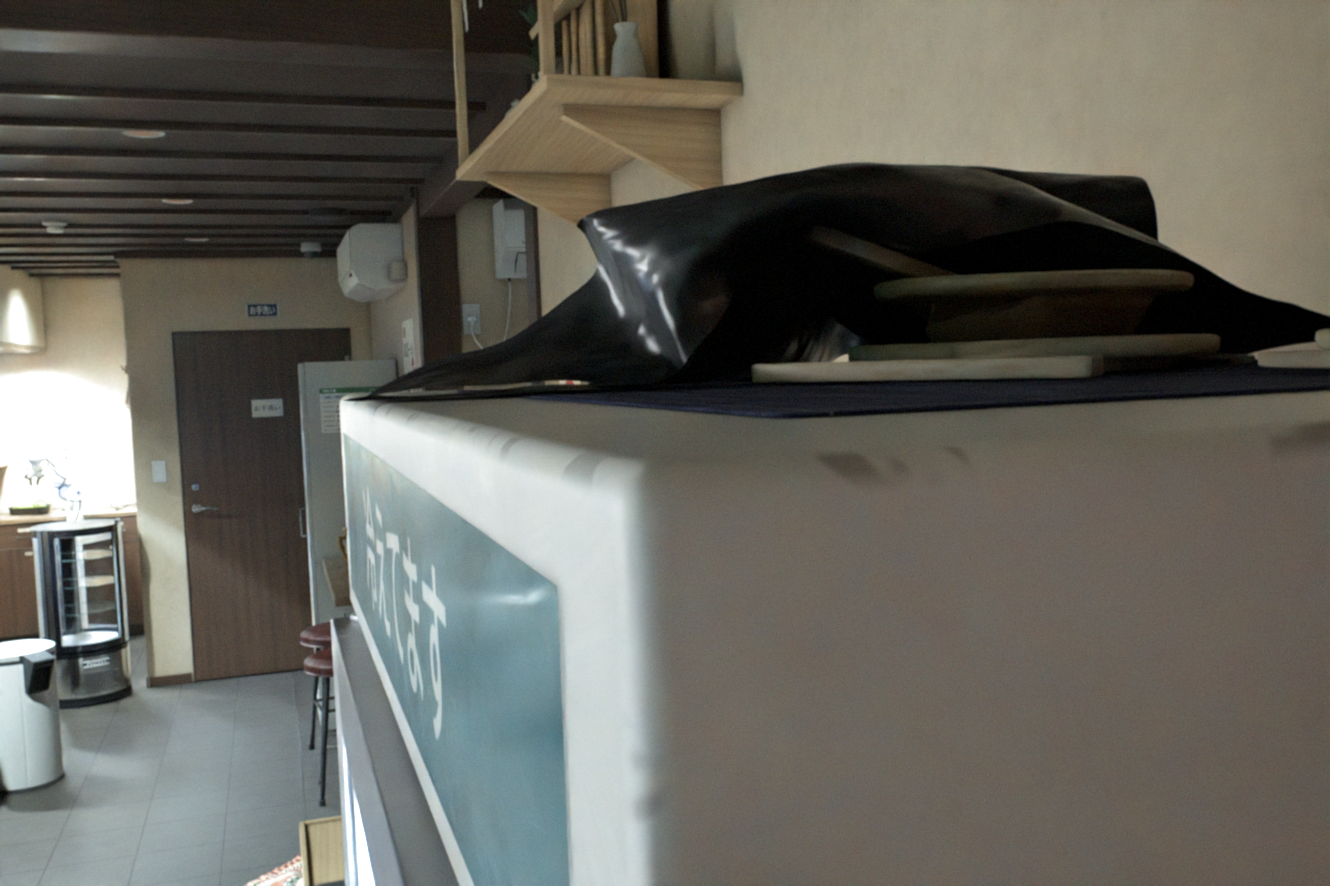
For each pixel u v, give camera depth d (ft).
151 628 21.864
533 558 0.545
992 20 3.308
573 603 0.476
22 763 16.483
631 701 0.413
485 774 0.703
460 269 15.380
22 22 6.453
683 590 0.408
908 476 0.436
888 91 3.868
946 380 1.317
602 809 0.450
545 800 0.542
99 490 27.095
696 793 0.413
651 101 5.045
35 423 26.594
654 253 1.343
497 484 0.621
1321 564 0.501
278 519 22.472
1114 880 0.475
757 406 0.779
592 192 6.899
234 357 22.059
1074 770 0.465
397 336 18.441
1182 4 2.636
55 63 8.720
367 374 18.446
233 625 22.315
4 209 15.672
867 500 0.429
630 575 0.408
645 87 4.867
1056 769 0.462
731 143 5.159
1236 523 0.485
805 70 4.435
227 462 22.121
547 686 0.524
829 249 1.455
